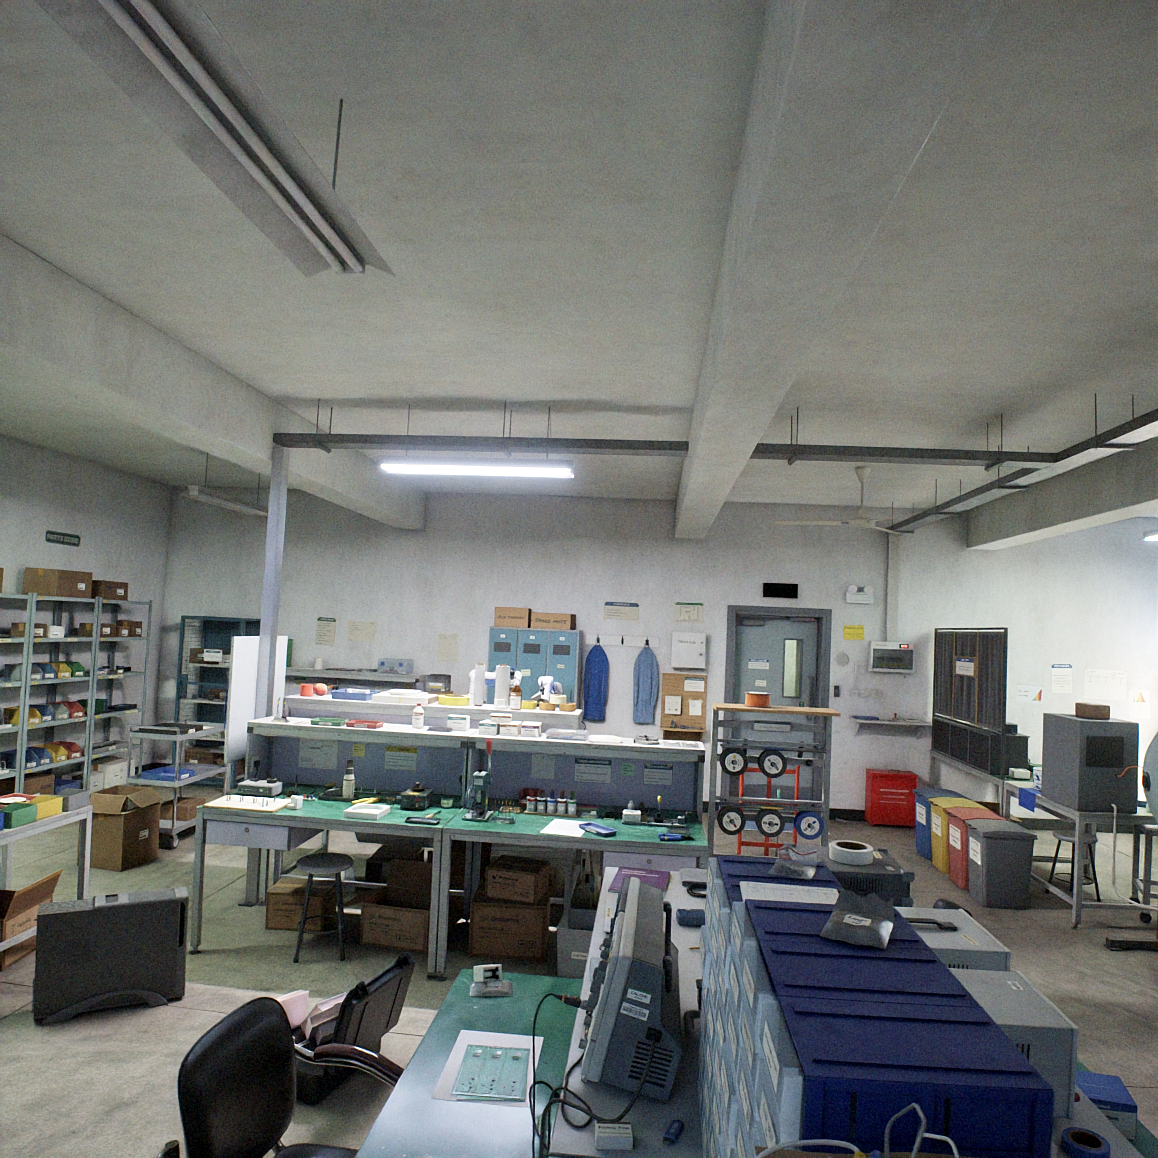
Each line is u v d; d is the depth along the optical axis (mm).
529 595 8203
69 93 1990
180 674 7997
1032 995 1184
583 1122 1068
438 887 3933
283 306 3426
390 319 3539
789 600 7966
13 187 2462
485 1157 1455
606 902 1941
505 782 4685
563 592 8174
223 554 8528
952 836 5870
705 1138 986
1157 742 4353
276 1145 2004
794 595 7937
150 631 7671
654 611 8079
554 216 2576
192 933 4031
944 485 6690
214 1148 1653
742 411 3373
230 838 4051
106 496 7551
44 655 6816
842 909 793
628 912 1308
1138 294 2877
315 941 4290
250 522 8523
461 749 4720
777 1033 592
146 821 5449
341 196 2495
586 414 5006
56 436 6254
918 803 6644
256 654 4855
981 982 1229
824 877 1088
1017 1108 484
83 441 6416
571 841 3889
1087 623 7692
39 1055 2976
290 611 8421
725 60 1811
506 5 1670
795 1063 598
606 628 8112
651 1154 1004
